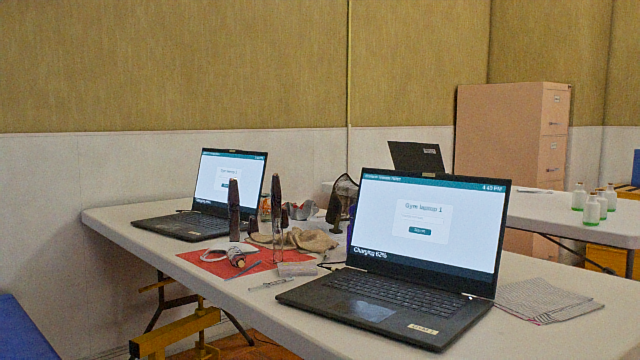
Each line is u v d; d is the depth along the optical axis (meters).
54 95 1.845
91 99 1.934
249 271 1.167
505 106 3.306
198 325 1.815
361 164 3.001
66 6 1.840
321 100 2.739
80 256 1.961
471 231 0.993
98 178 1.976
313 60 2.670
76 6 1.863
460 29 3.562
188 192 2.247
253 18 2.389
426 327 0.828
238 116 2.391
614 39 3.705
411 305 0.923
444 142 3.564
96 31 1.920
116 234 1.578
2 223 1.770
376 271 1.107
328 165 2.817
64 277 1.930
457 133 3.598
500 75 3.794
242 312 0.990
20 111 1.777
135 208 1.947
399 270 1.073
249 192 1.636
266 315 0.923
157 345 1.668
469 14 3.618
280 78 2.535
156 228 1.540
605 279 1.125
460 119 3.569
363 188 1.165
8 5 1.719
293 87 2.598
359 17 2.867
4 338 1.410
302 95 2.644
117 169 2.022
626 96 3.679
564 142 3.424
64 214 1.905
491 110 3.384
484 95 3.413
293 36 2.562
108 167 1.997
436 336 0.794
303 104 2.655
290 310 0.937
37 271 1.863
